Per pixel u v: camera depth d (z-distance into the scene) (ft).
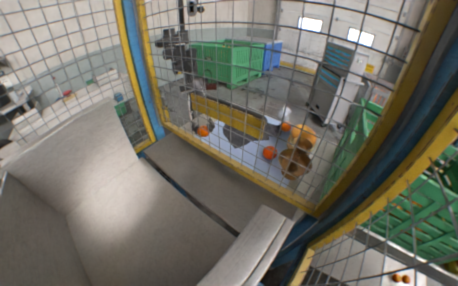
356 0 6.964
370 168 0.743
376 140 0.668
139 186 1.573
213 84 9.109
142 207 1.395
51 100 4.723
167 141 2.133
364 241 1.101
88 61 5.526
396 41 6.782
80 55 5.055
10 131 3.445
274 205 1.476
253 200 1.518
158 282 0.914
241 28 13.343
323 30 9.886
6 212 0.451
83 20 4.331
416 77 0.401
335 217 0.982
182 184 1.631
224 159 1.725
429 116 0.360
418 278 1.502
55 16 3.318
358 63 4.526
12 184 0.606
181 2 2.524
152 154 1.940
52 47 3.828
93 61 5.739
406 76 0.430
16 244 0.408
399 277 1.552
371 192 0.700
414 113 0.453
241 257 0.403
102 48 5.791
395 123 0.564
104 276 0.851
